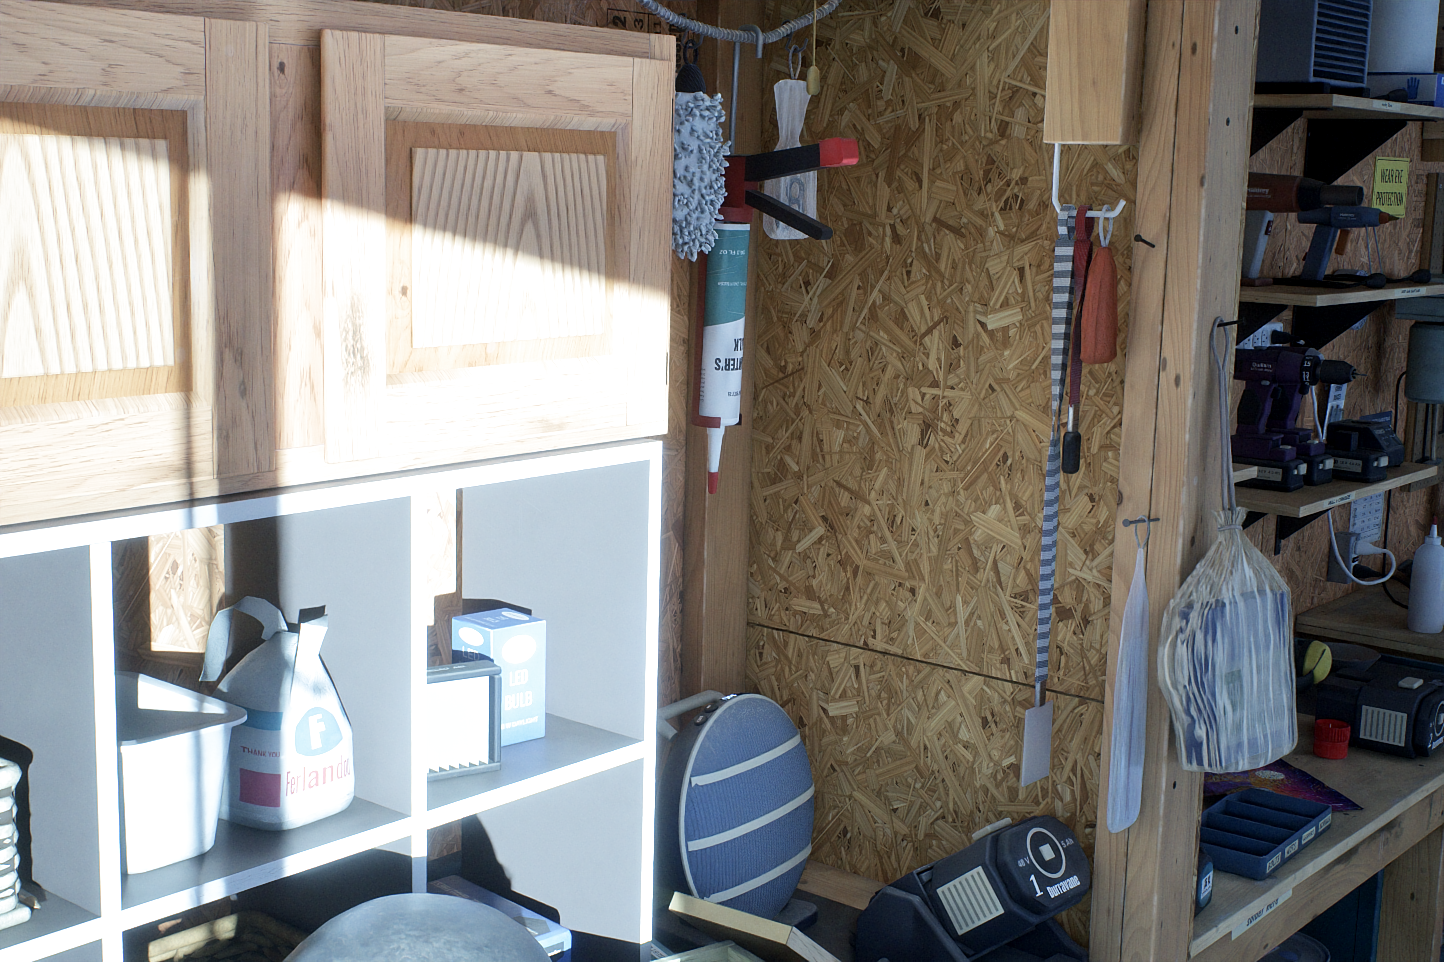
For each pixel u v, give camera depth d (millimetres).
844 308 2241
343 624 1622
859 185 2206
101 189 1288
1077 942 2130
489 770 1709
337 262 1453
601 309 1692
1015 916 1889
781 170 1894
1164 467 1896
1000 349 2107
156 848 1447
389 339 1517
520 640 1781
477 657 1776
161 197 1325
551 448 1693
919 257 2163
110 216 1296
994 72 2072
